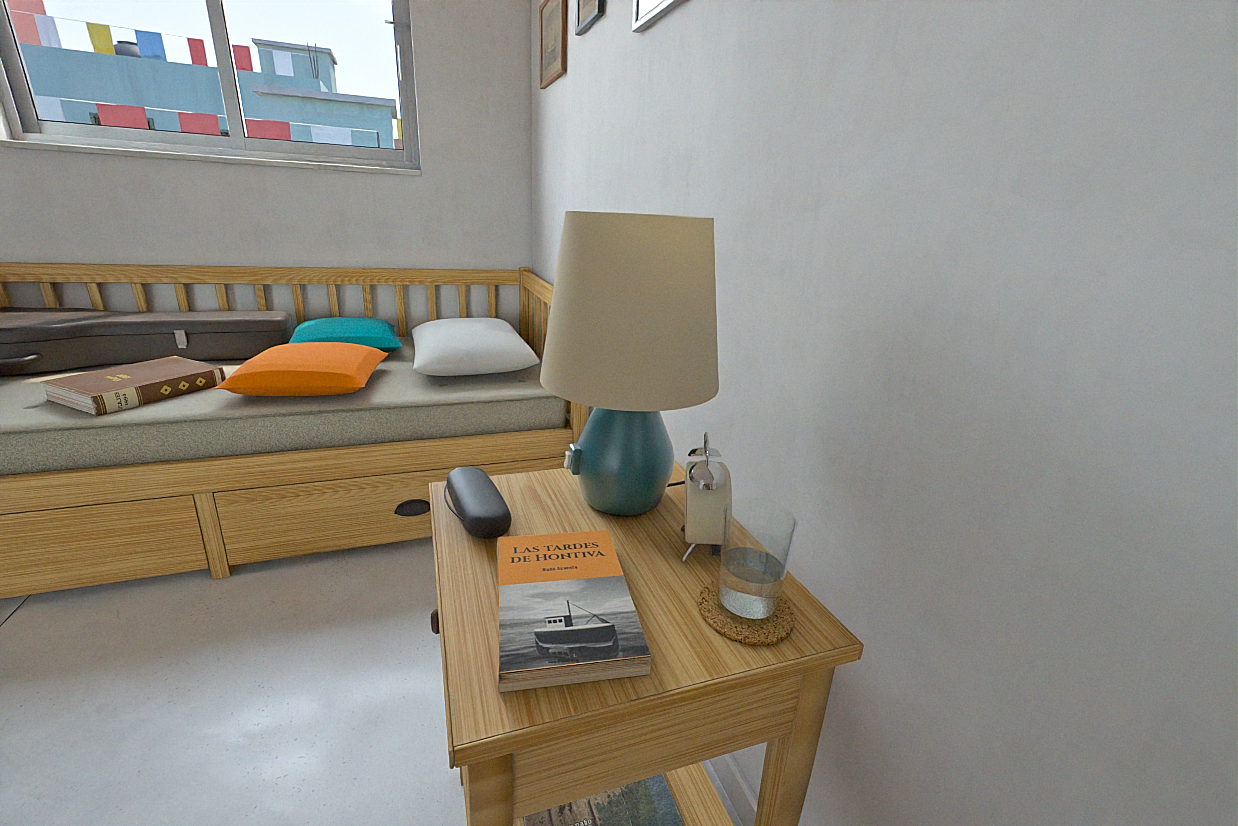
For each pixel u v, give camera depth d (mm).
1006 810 514
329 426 1466
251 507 1445
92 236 1861
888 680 634
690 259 619
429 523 1621
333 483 1492
